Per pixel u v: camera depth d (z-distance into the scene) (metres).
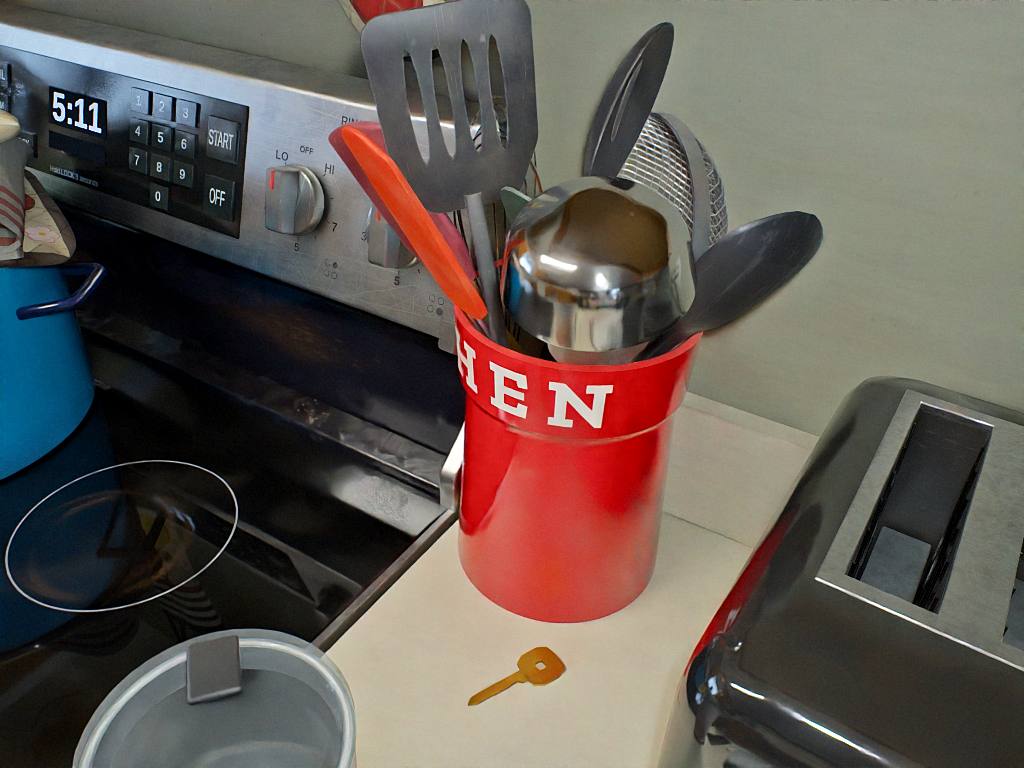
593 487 0.483
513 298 0.344
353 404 0.696
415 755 0.462
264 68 0.600
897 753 0.267
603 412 0.447
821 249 0.502
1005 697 0.282
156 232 0.665
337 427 0.686
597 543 0.507
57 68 0.682
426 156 0.526
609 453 0.472
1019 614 0.417
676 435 0.595
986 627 0.305
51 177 0.716
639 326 0.330
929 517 0.453
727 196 0.517
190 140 0.621
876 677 0.287
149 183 0.655
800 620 0.306
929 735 0.269
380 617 0.541
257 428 0.697
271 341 0.717
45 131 0.706
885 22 0.430
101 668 0.497
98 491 0.625
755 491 0.581
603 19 0.508
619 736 0.477
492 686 0.499
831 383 0.538
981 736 0.269
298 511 0.615
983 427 0.415
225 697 0.283
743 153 0.500
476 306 0.422
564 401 0.442
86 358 0.709
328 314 0.660
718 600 0.564
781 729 0.280
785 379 0.554
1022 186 0.431
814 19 0.447
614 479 0.484
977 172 0.439
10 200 0.570
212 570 0.564
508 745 0.469
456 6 0.362
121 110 0.654
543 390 0.441
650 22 0.493
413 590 0.561
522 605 0.538
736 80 0.483
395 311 0.563
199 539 0.588
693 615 0.553
